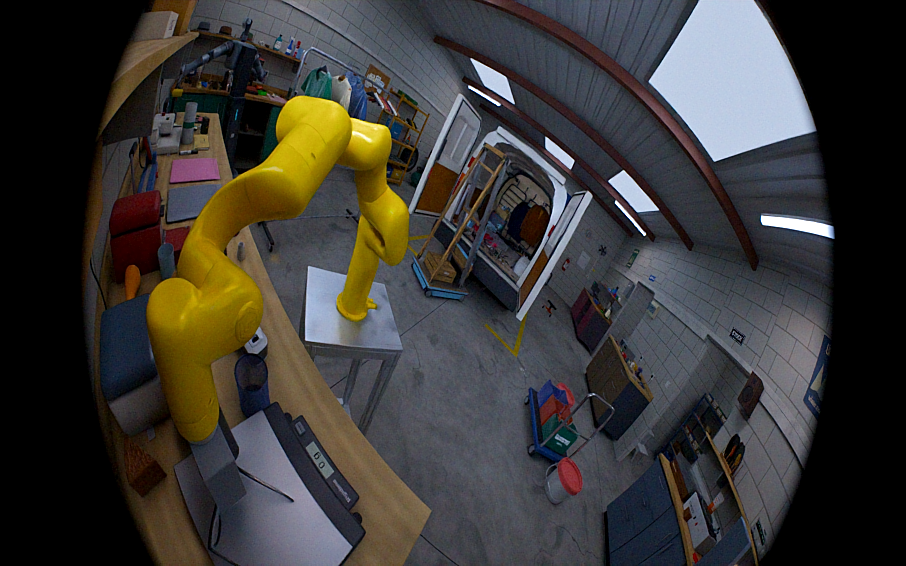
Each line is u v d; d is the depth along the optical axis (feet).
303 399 1.488
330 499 1.036
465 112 8.650
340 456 1.385
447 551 3.315
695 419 9.490
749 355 3.263
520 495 5.149
